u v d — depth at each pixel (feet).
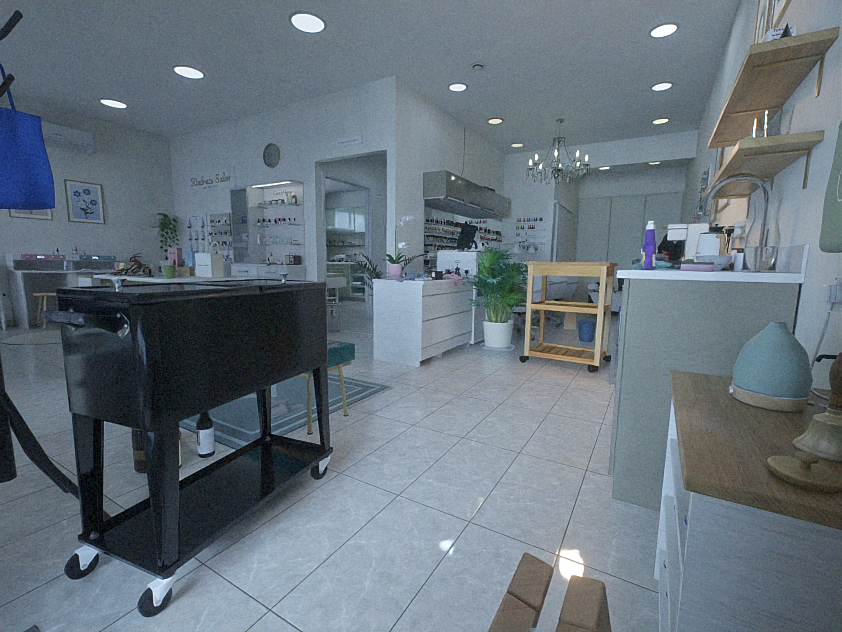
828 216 2.801
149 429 3.144
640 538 4.332
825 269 3.466
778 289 4.022
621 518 4.670
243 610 3.370
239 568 3.828
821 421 1.985
